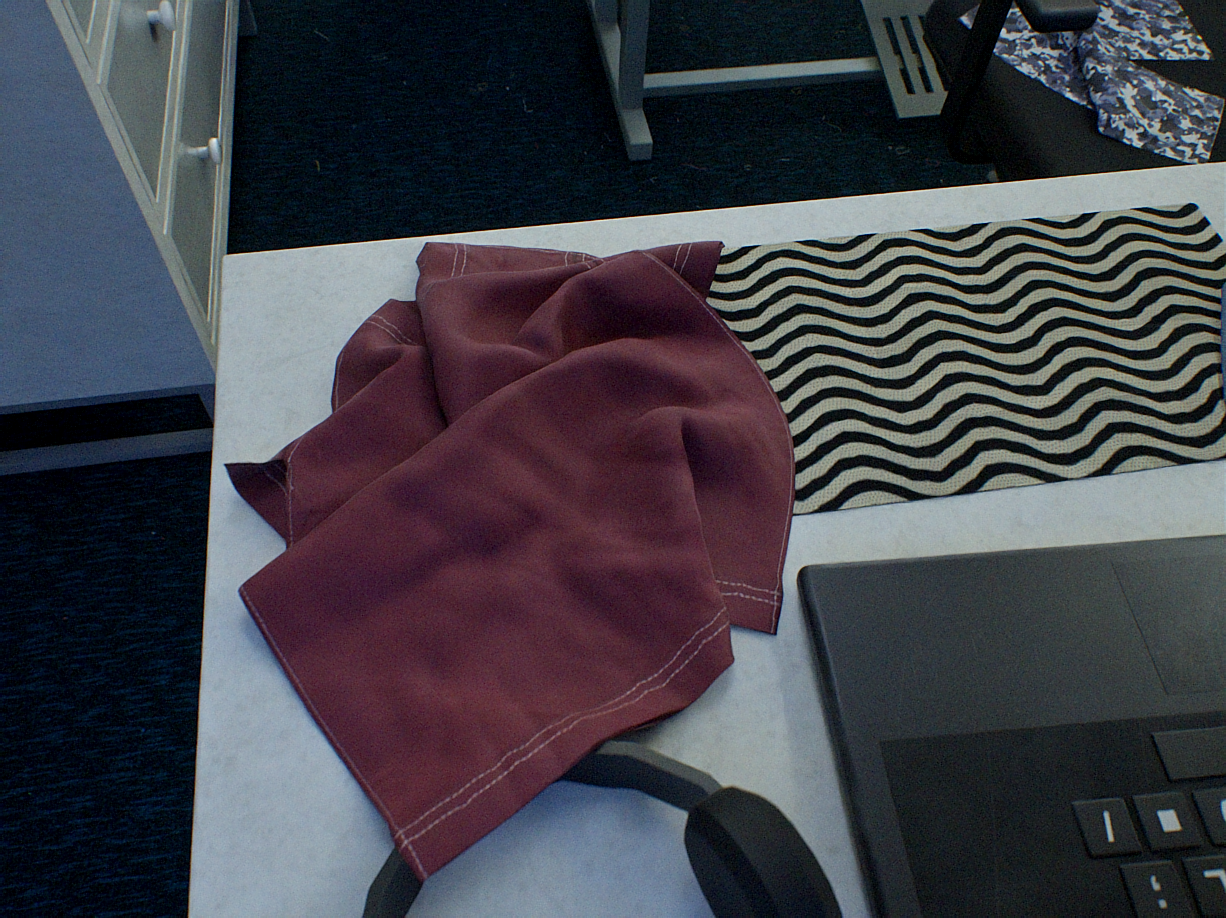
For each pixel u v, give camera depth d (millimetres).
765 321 552
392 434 482
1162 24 1266
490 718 412
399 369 487
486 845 396
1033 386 533
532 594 452
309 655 434
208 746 414
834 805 409
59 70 923
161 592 1304
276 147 1787
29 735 1196
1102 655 433
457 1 2052
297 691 426
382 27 1994
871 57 1997
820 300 562
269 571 439
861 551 475
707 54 1983
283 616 435
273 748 414
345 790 406
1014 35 1242
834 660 427
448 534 454
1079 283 576
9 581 1305
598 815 404
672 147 1825
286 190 1727
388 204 1717
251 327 538
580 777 408
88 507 1370
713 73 1827
